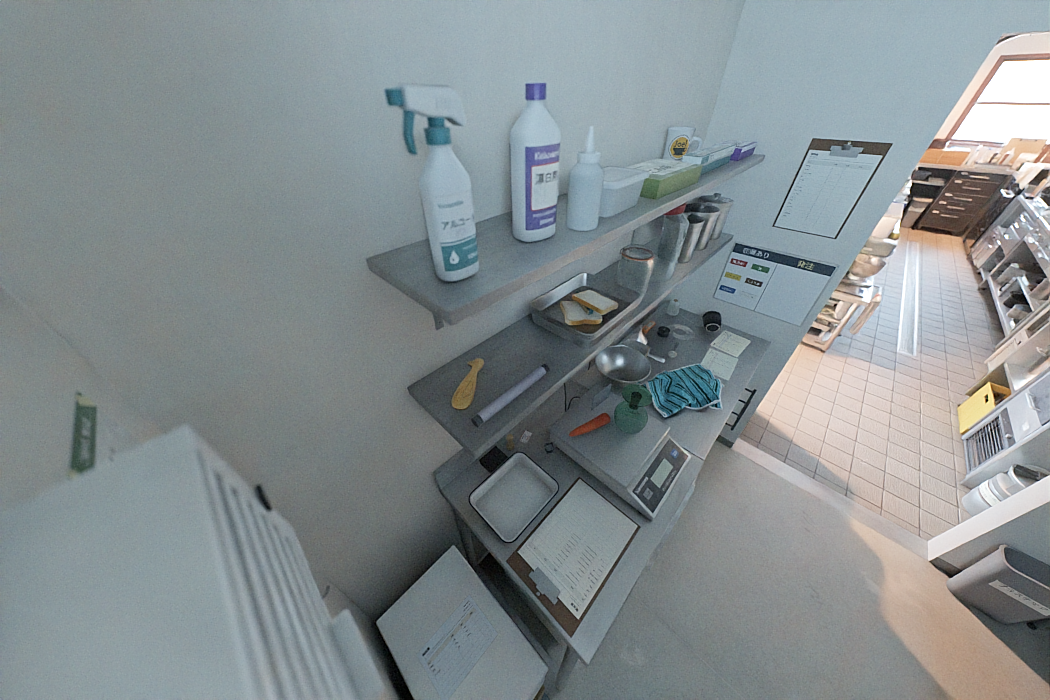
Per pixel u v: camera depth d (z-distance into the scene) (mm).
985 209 4520
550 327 954
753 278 1584
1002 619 1404
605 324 887
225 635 141
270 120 430
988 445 1881
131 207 377
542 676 846
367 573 1007
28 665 134
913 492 1872
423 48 522
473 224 492
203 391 502
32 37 295
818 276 1408
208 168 407
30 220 333
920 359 2752
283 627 182
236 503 236
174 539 171
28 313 350
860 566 1593
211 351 488
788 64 1207
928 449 2087
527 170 558
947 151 4546
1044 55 3930
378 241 600
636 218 743
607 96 886
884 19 1025
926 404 2373
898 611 1456
